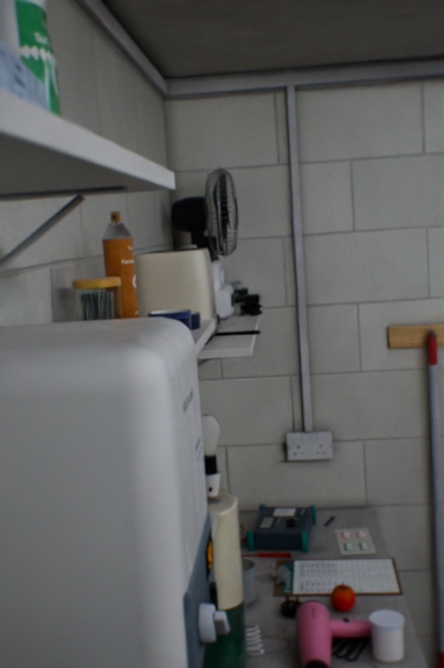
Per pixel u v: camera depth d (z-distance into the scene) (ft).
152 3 5.710
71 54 4.774
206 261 5.305
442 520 8.956
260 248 8.723
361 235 8.629
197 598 2.487
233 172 8.642
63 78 4.560
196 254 5.155
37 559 2.236
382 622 5.834
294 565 7.555
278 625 6.470
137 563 2.218
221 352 5.037
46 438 2.191
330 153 8.545
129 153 2.000
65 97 4.580
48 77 2.387
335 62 8.264
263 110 8.539
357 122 8.486
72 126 1.453
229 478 9.070
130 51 6.427
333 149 8.538
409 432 8.859
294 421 8.935
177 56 7.486
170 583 2.255
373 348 8.771
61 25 4.583
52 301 4.098
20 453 2.201
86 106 5.079
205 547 2.775
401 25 6.861
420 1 6.136
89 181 2.143
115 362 2.181
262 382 8.906
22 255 3.667
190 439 2.612
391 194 8.553
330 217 8.629
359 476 8.961
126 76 6.527
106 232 4.587
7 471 2.210
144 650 2.249
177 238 8.773
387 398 8.829
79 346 2.265
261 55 7.686
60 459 2.195
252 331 5.624
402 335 8.679
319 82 8.405
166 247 8.242
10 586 2.252
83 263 4.778
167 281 5.124
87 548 2.222
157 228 7.712
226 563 5.534
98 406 2.169
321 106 8.491
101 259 5.258
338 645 6.107
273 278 8.754
